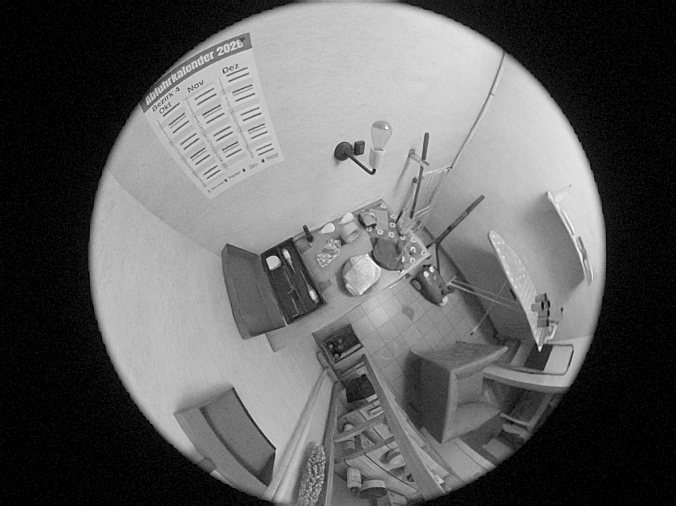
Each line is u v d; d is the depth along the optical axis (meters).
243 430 0.149
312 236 0.804
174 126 0.118
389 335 1.380
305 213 0.707
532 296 0.648
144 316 0.119
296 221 0.718
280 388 0.441
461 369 0.638
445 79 0.295
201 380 0.181
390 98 0.362
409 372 1.207
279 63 0.149
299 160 0.449
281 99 0.243
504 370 0.792
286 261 0.707
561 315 0.384
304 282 0.666
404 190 1.059
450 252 1.652
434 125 0.563
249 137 0.287
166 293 0.215
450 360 0.790
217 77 0.098
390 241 0.827
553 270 0.489
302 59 0.161
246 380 0.324
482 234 1.129
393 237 0.841
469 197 1.088
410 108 0.427
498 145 0.588
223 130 0.224
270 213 0.576
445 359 0.832
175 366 0.138
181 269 0.305
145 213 0.181
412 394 1.095
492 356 0.639
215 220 0.424
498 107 0.384
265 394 0.348
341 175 0.619
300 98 0.265
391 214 0.911
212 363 0.251
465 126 0.644
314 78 0.225
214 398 0.146
